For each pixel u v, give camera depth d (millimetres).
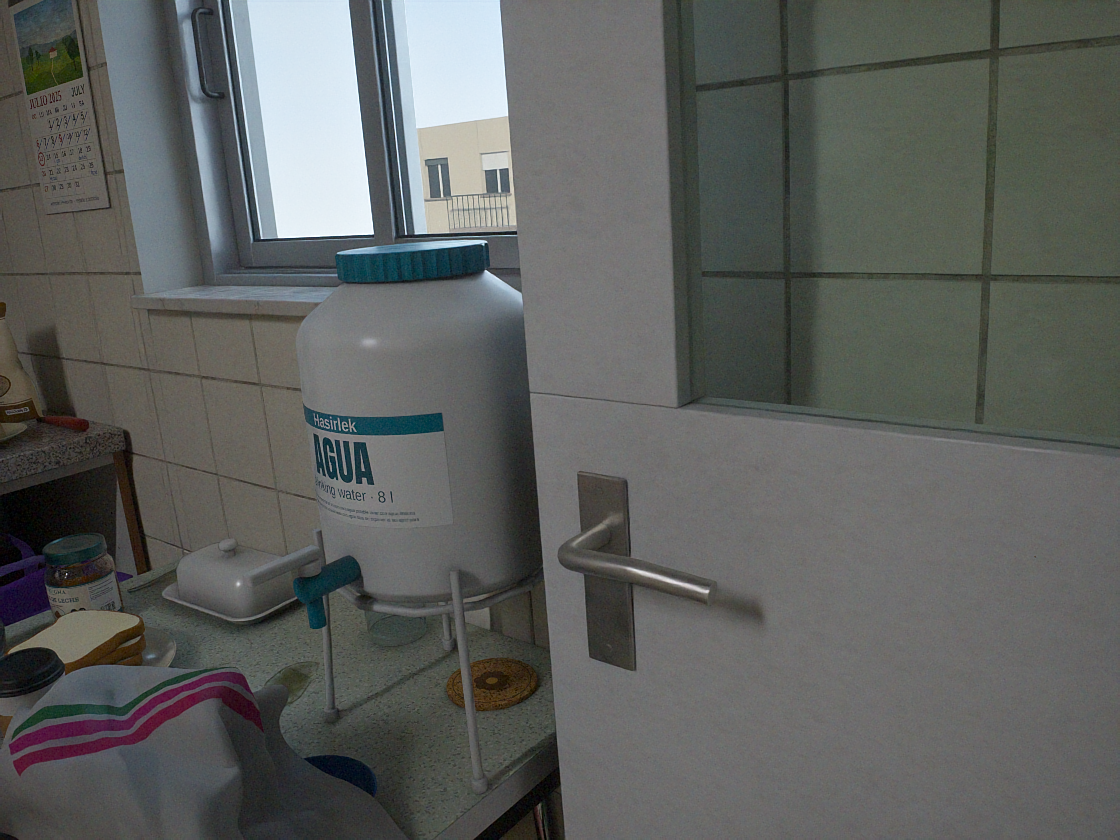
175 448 1380
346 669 945
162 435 1396
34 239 1514
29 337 1625
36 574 1275
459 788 742
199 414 1309
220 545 1101
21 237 1545
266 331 1154
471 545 709
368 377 670
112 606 1071
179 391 1329
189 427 1337
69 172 1371
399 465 685
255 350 1184
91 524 1584
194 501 1384
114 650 919
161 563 1511
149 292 1329
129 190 1287
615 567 586
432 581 710
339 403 687
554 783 898
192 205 1366
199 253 1387
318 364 690
